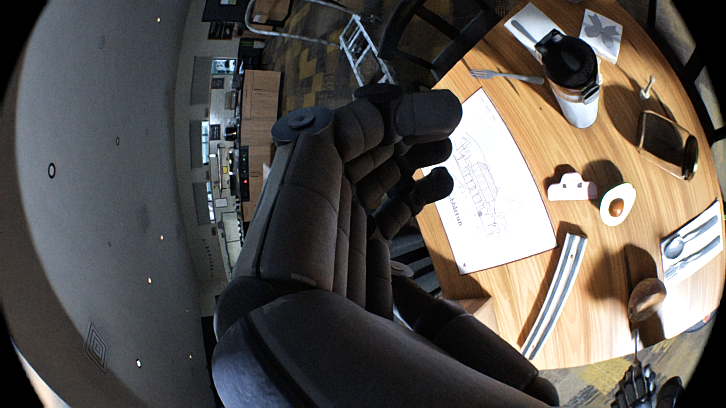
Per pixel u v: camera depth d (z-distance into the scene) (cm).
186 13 405.2
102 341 89.7
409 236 155.1
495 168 47.9
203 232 751.5
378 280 8.0
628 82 16.6
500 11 84.5
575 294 31.9
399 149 7.5
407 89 130.0
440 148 8.3
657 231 15.5
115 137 181.2
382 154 7.0
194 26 461.6
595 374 52.6
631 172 20.8
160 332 252.0
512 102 41.3
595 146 27.1
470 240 55.9
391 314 7.5
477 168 52.1
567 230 34.4
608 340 22.3
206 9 301.4
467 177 54.9
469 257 56.4
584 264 30.7
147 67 252.1
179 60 487.6
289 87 392.0
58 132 58.3
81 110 89.1
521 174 42.5
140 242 266.9
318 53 278.9
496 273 49.8
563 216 35.1
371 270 8.2
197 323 550.5
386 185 8.8
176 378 232.3
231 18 345.9
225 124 446.0
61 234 68.8
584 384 56.5
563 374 71.2
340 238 5.2
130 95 208.5
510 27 35.2
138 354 151.5
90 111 107.1
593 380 52.2
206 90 585.5
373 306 7.4
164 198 455.5
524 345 39.6
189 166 646.5
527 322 41.7
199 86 565.8
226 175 490.1
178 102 545.7
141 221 283.9
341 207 5.7
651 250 16.6
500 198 47.7
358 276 6.5
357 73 164.5
